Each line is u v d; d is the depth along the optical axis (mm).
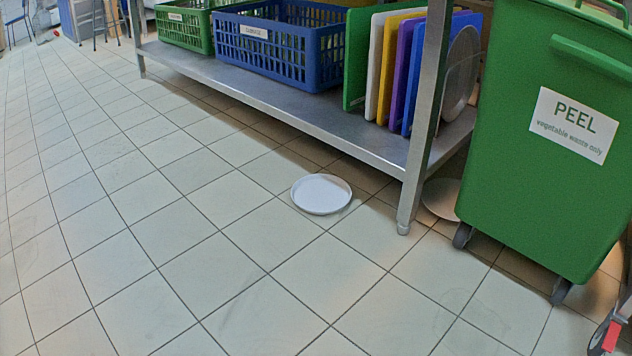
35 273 749
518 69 547
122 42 2706
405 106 866
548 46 485
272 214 983
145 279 783
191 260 841
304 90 1162
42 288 714
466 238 839
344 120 999
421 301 752
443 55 631
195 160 1193
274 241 902
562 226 604
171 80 1824
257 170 1147
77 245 851
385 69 859
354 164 1178
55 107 1643
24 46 3625
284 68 1310
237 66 1376
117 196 1030
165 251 860
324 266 839
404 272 821
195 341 662
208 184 1087
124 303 720
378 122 953
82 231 897
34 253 806
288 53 1130
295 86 1166
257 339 677
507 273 801
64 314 666
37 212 948
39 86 1994
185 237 903
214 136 1322
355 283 798
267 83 1220
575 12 415
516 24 509
